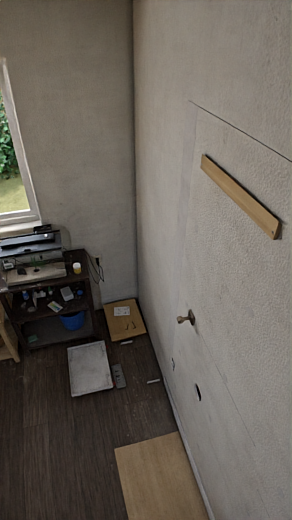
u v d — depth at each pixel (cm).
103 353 233.9
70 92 161.3
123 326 251.9
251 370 88.3
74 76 156.6
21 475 171.5
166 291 173.4
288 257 64.0
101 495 165.4
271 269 70.8
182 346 159.3
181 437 193.2
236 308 91.7
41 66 148.9
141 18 131.8
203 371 132.1
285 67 53.6
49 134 172.5
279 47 53.7
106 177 199.6
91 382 214.9
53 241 192.2
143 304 260.6
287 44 51.4
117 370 231.4
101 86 163.7
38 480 170.0
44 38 140.9
